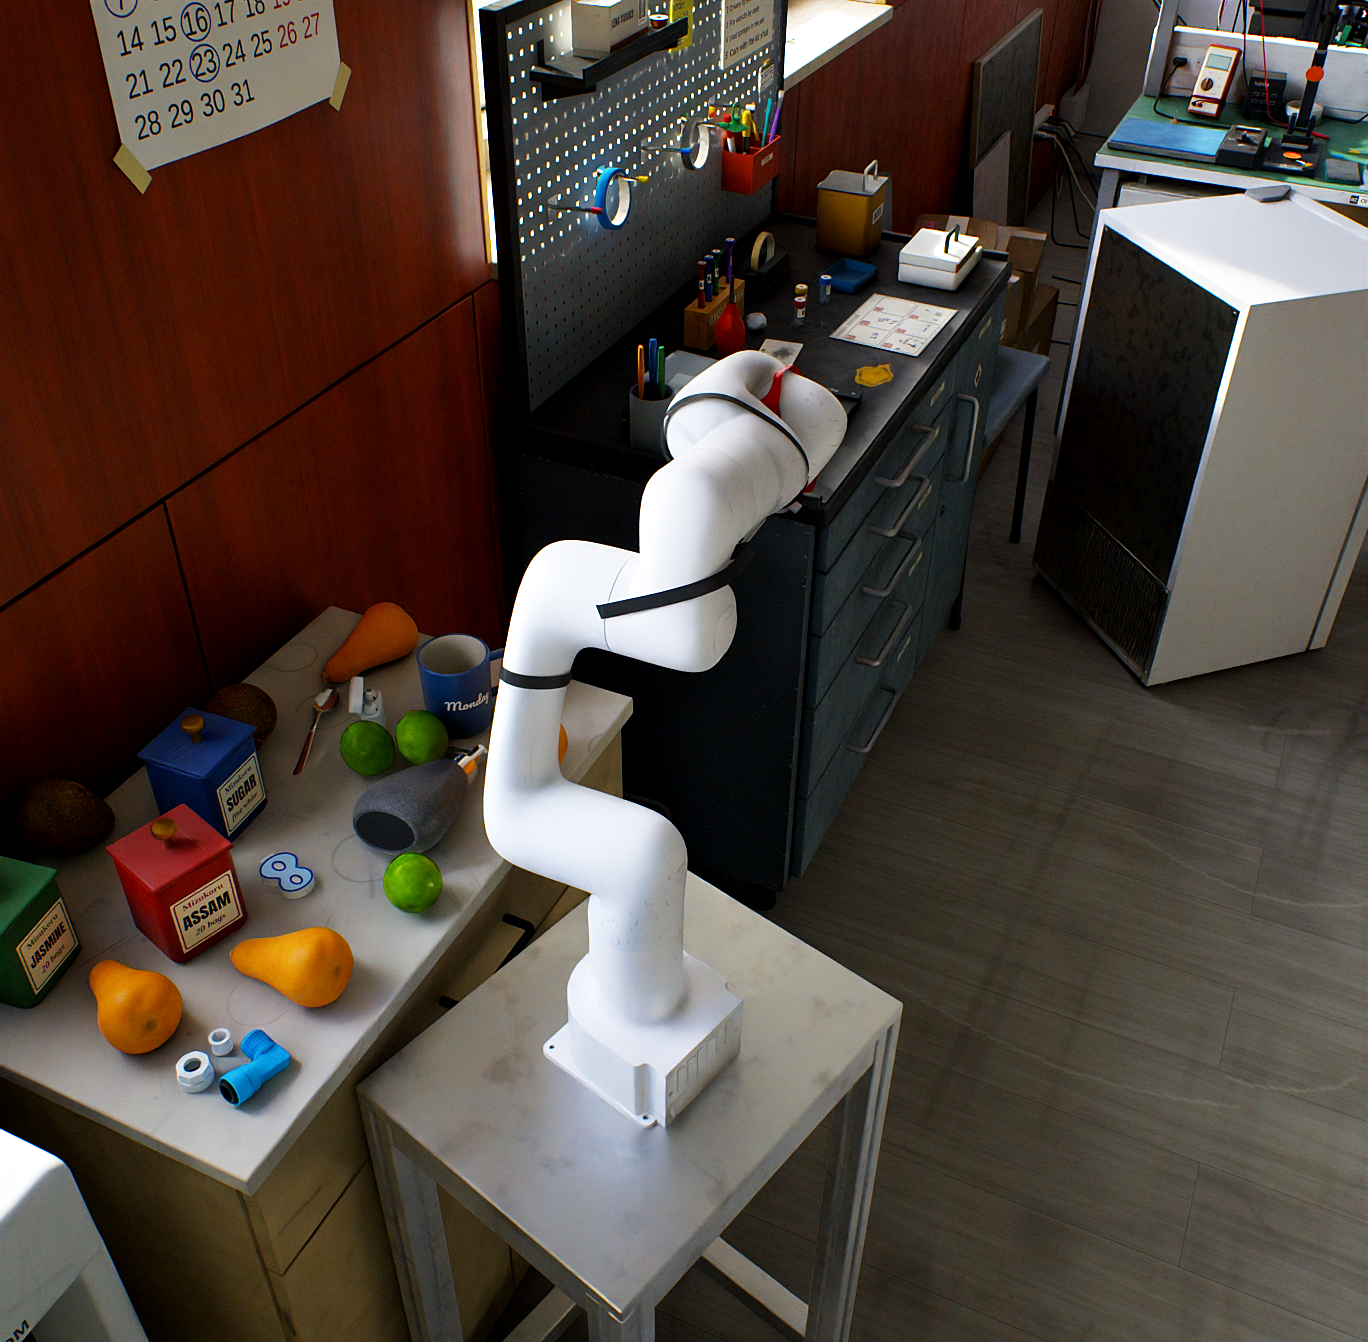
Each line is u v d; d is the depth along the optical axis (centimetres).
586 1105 123.8
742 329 213.2
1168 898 249.1
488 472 206.7
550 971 135.5
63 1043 121.9
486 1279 171.4
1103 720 287.7
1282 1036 225.8
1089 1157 207.9
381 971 128.8
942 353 224.1
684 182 240.9
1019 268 368.0
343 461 173.0
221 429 151.3
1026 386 300.4
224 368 149.1
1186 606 283.4
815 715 211.7
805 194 297.0
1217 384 254.5
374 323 171.1
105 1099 117.5
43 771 140.9
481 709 153.1
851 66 301.5
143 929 130.2
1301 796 270.7
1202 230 269.9
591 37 180.4
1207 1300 190.9
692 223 235.2
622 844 110.4
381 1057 129.6
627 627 106.5
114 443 137.8
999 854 257.0
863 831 261.1
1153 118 357.6
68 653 139.6
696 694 215.4
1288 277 252.3
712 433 110.9
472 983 143.8
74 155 124.2
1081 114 529.3
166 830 124.3
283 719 156.6
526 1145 120.5
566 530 207.7
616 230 210.7
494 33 167.9
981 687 295.6
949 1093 216.3
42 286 124.9
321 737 154.3
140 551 145.0
